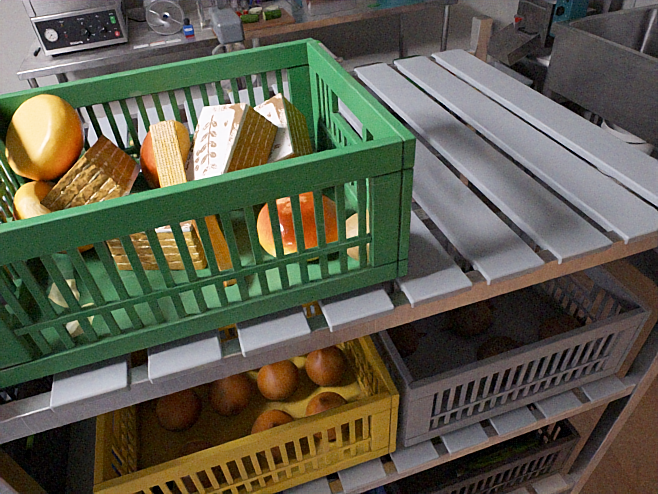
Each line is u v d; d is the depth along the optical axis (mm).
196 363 446
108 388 432
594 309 2070
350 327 482
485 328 864
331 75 540
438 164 676
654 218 551
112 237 367
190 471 602
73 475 762
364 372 781
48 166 512
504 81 877
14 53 2876
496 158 677
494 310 877
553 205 585
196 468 602
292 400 820
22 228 341
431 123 772
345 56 3504
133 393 446
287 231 496
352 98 490
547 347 683
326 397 748
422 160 688
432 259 528
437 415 714
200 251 515
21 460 631
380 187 416
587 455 989
